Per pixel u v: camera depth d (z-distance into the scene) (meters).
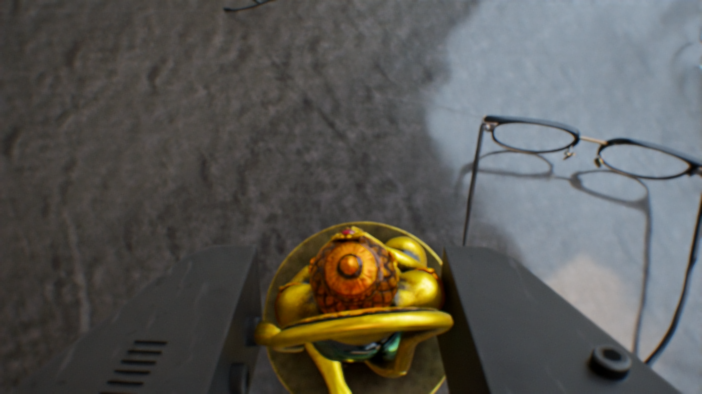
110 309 0.340
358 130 0.379
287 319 0.108
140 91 0.392
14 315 0.340
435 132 0.378
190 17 0.413
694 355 0.327
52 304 0.342
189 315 0.097
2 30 0.412
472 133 0.378
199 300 0.101
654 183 0.364
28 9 0.418
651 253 0.348
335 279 0.083
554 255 0.348
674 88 0.388
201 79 0.395
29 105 0.389
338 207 0.361
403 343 0.104
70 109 0.388
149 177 0.370
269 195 0.364
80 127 0.383
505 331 0.094
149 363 0.085
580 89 0.388
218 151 0.375
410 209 0.360
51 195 0.366
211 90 0.391
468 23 0.408
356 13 0.412
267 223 0.358
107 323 0.095
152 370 0.084
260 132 0.380
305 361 0.156
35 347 0.333
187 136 0.379
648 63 0.395
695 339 0.330
